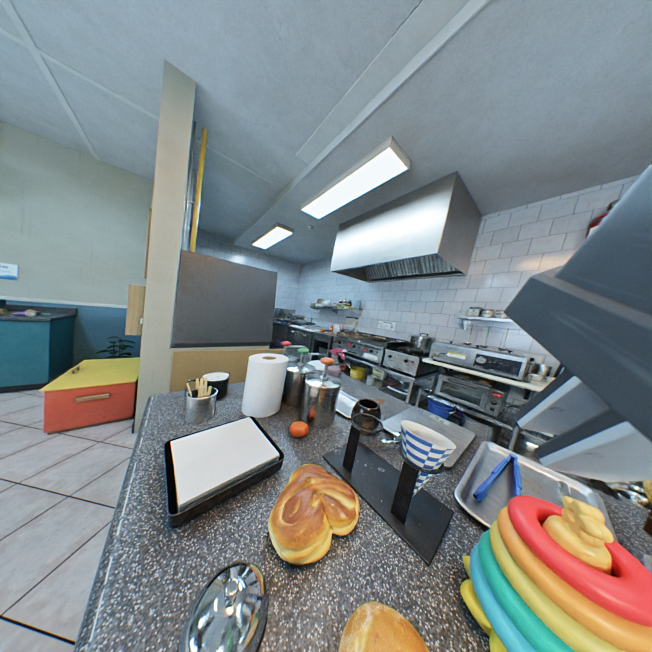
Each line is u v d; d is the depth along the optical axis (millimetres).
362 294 3296
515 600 182
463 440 539
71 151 1841
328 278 4086
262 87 1150
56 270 1927
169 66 1080
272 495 335
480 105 1041
